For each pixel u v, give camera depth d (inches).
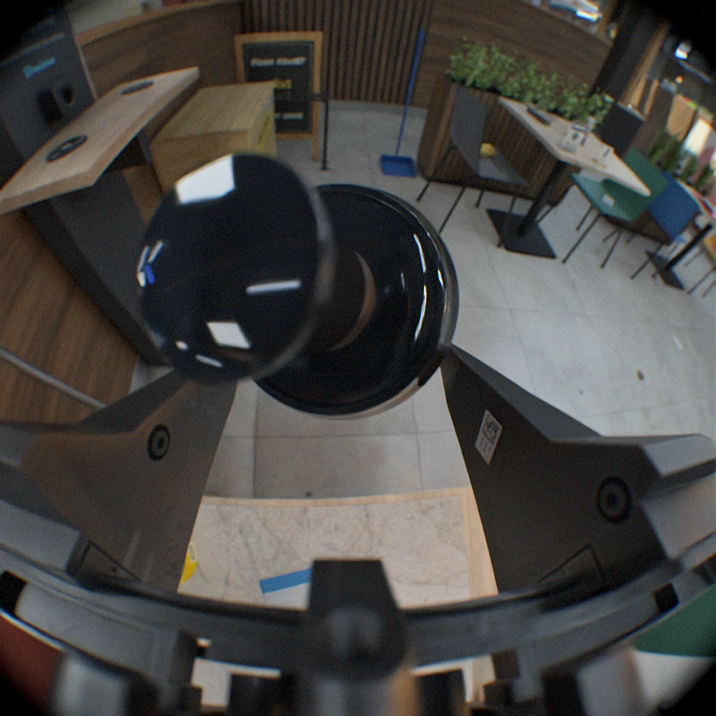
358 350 2.99
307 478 41.67
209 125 38.17
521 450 2.54
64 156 13.24
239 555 12.49
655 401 52.91
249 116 39.90
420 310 2.86
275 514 13.55
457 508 14.34
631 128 89.47
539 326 57.70
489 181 75.10
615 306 64.41
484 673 10.40
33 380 21.30
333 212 2.91
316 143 72.25
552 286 63.70
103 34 17.63
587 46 60.94
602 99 53.89
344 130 88.35
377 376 3.02
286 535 13.17
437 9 61.03
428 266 2.84
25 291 19.70
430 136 67.99
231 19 54.20
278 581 12.08
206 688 9.11
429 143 69.53
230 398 3.76
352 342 2.99
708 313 73.99
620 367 55.78
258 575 12.17
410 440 45.37
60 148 13.60
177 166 41.34
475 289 59.97
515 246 67.37
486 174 50.30
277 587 11.95
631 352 58.24
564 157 38.28
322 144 82.16
